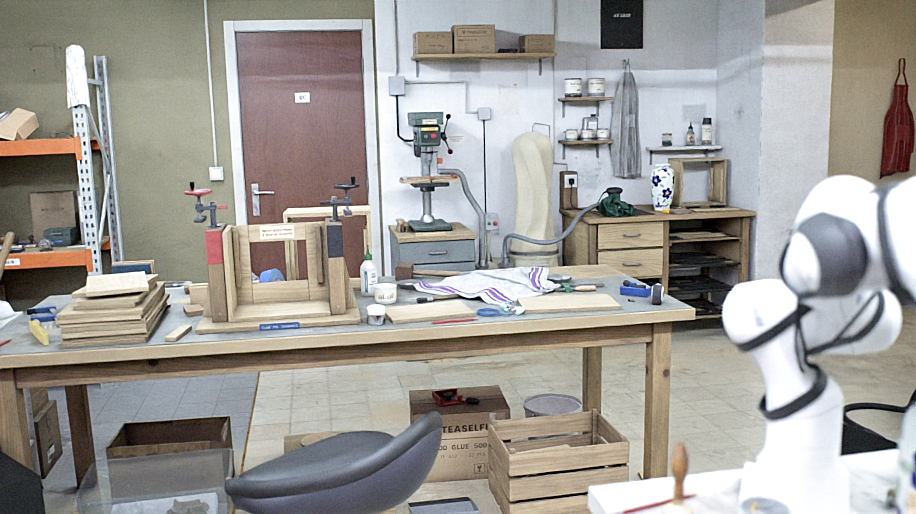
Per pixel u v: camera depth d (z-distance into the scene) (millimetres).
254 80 5072
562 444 3302
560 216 5574
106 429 3983
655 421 2953
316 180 5243
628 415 4019
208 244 2673
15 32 4774
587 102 5475
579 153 5524
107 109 4872
